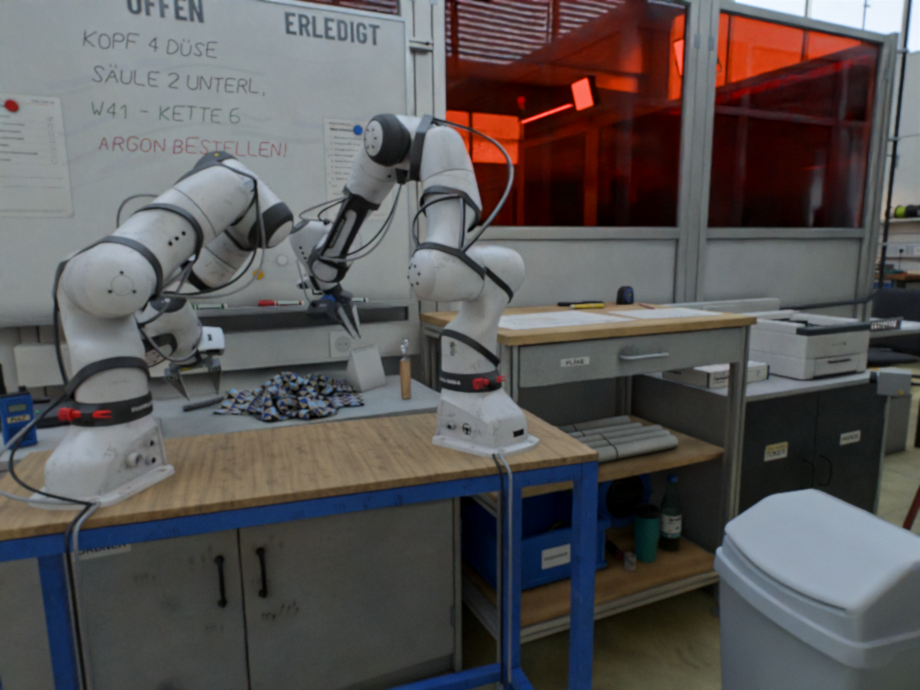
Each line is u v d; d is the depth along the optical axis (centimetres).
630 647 190.1
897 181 660.2
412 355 214.0
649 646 190.5
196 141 172.3
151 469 106.4
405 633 170.6
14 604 129.6
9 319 155.5
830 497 138.0
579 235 235.5
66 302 101.6
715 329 182.8
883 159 301.6
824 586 113.1
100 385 100.6
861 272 309.1
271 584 152.4
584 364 164.5
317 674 161.3
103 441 98.6
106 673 139.4
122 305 94.8
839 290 306.7
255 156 179.3
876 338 335.9
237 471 109.0
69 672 126.1
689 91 247.1
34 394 168.9
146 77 165.0
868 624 107.3
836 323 244.1
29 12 152.7
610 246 244.4
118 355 101.4
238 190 112.1
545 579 187.7
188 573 143.6
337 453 118.0
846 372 236.2
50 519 90.3
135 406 103.6
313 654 159.9
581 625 122.2
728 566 133.4
